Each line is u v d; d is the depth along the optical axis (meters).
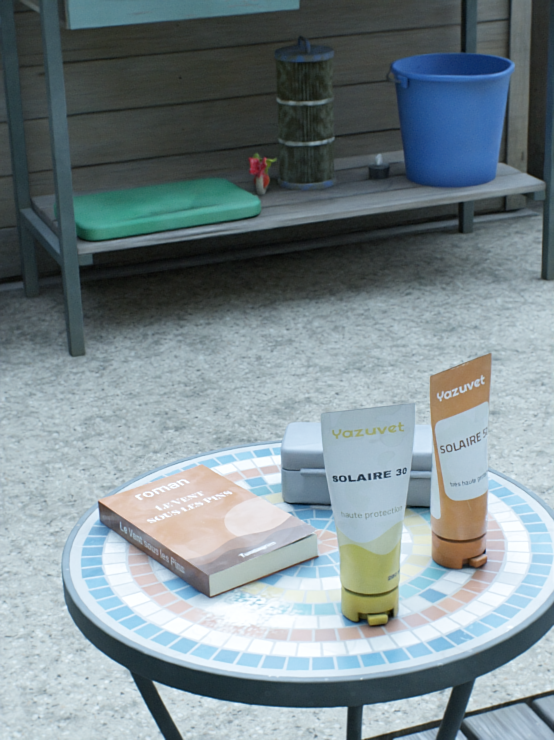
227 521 1.359
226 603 1.273
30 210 3.481
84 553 1.359
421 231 3.959
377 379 3.056
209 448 2.778
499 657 1.211
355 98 3.801
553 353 3.159
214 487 1.421
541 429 2.814
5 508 2.580
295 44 3.700
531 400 2.938
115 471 2.700
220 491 1.413
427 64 3.605
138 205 3.298
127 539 1.377
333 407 2.934
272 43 3.679
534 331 3.279
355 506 1.207
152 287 3.616
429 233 3.951
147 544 1.347
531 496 1.436
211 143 3.703
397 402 2.947
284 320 3.384
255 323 3.372
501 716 1.981
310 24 3.695
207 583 1.277
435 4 3.796
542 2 4.089
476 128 3.431
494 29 3.879
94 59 3.536
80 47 3.512
